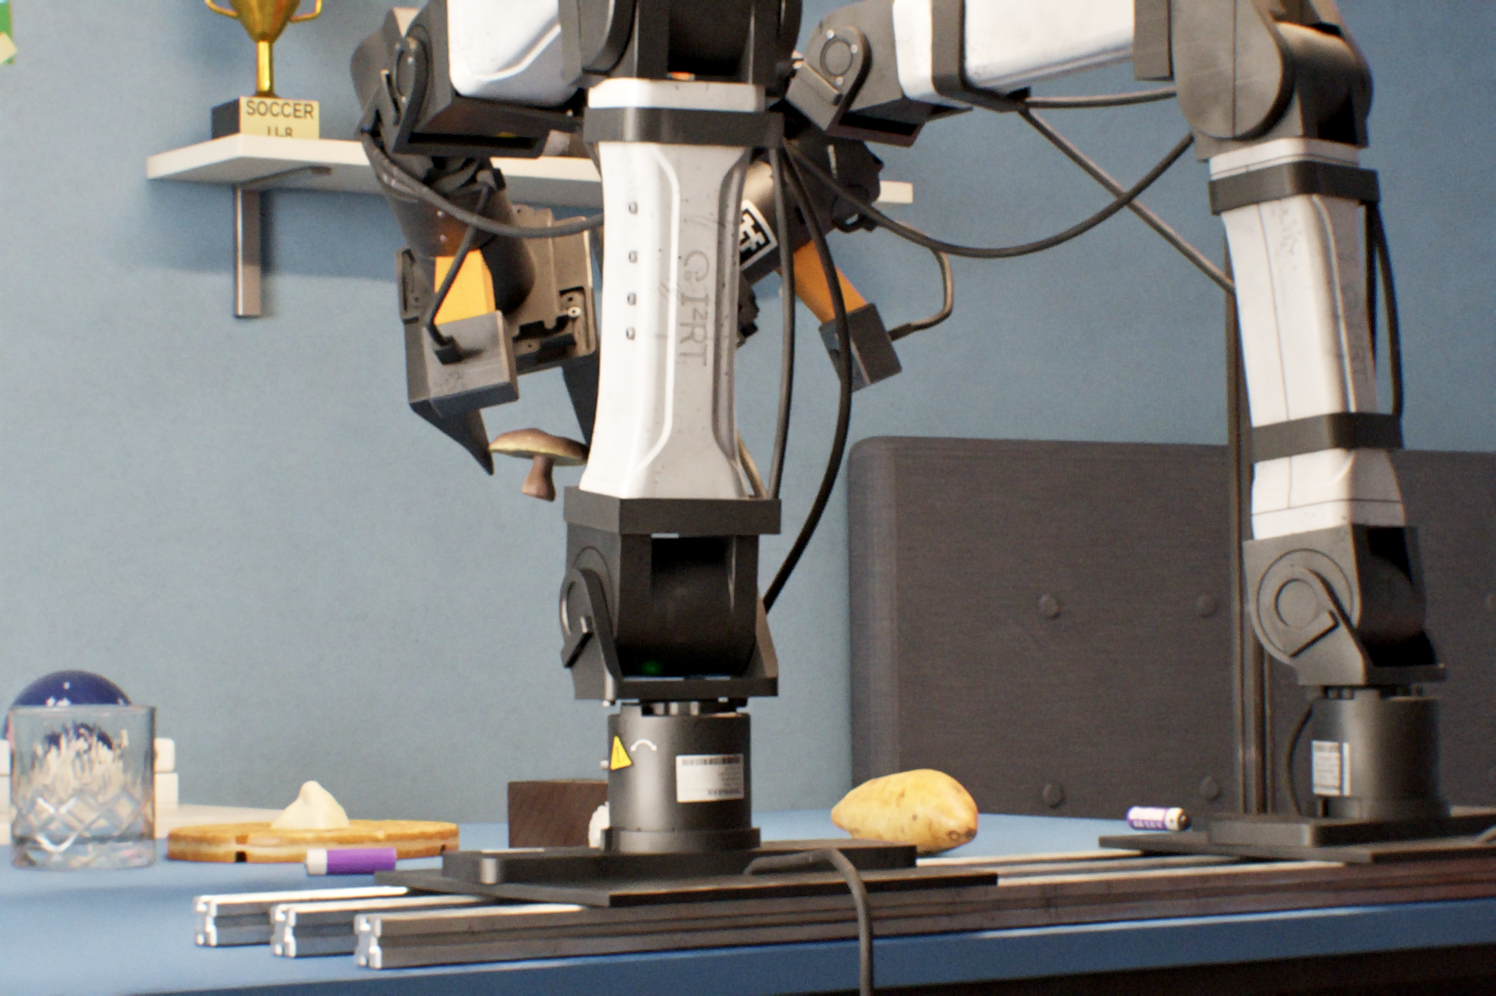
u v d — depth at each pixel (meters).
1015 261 3.680
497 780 3.321
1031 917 1.626
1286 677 3.757
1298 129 1.853
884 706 3.482
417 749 3.277
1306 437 1.851
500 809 3.321
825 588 3.532
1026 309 3.685
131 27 3.152
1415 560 1.872
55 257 3.103
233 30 3.206
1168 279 3.791
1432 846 1.747
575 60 1.621
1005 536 3.562
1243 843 1.786
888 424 3.583
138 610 3.132
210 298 3.182
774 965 1.537
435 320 1.894
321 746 3.223
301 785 3.211
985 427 3.649
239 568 3.187
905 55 2.011
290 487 3.217
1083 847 2.263
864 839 1.680
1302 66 1.862
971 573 3.537
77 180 3.118
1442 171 4.017
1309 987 1.710
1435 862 1.759
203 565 3.168
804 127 2.083
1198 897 1.683
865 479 3.500
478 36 1.789
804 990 1.545
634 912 1.516
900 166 3.605
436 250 1.915
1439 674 1.866
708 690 1.615
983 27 1.989
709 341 1.620
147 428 3.144
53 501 3.093
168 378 3.157
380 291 3.276
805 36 3.547
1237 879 1.692
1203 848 1.812
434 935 1.469
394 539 3.273
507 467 3.341
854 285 3.567
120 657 3.121
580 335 1.965
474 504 3.320
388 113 1.853
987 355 3.655
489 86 1.799
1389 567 1.859
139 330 3.144
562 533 3.370
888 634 3.484
